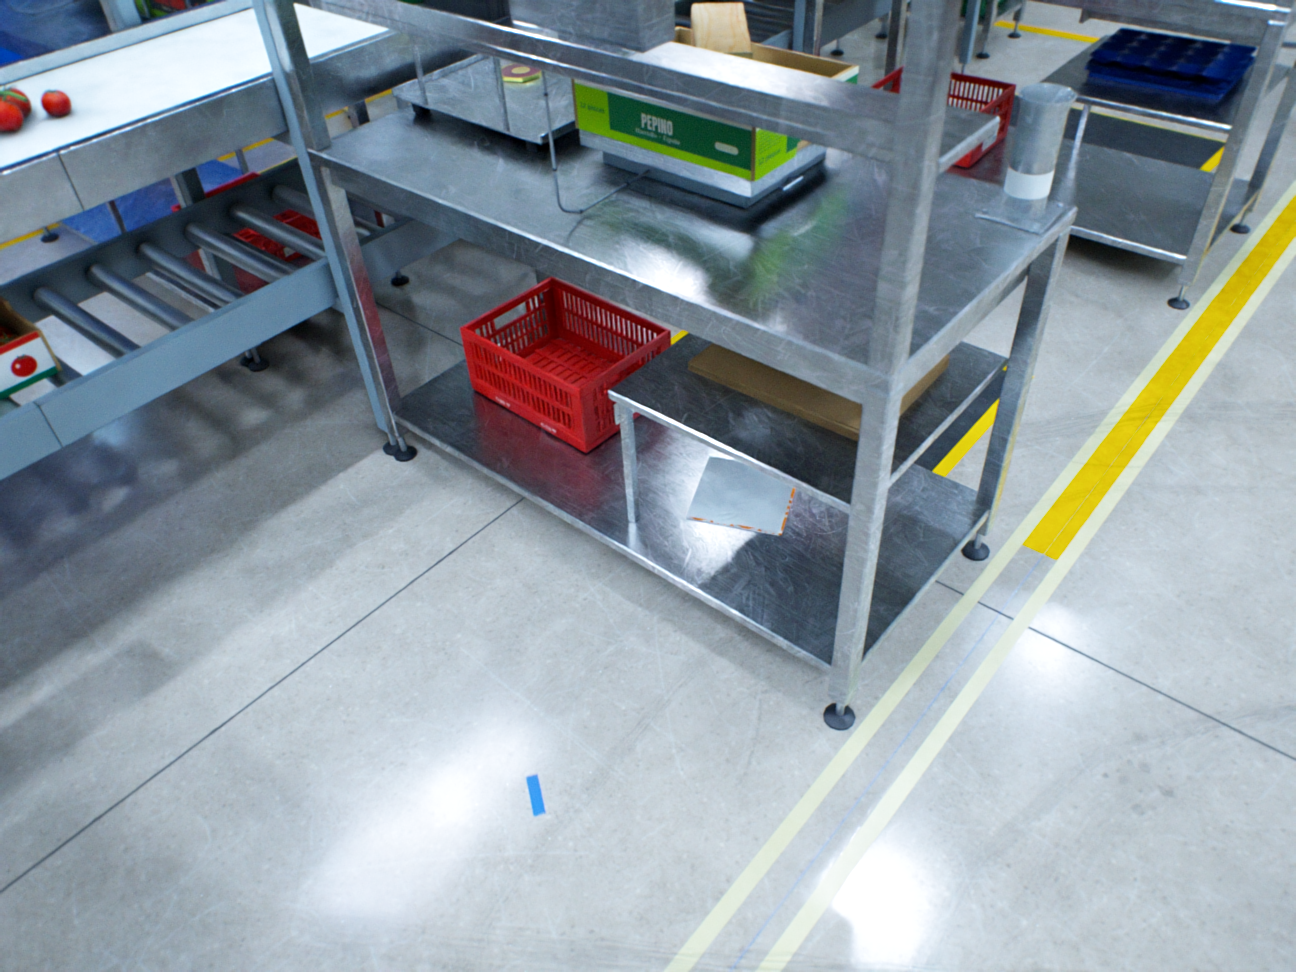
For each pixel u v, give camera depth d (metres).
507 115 1.869
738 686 1.920
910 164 1.112
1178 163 3.480
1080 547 2.147
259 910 1.633
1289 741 1.771
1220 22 2.392
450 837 1.713
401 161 1.890
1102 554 2.129
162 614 2.135
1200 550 2.124
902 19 3.475
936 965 1.515
